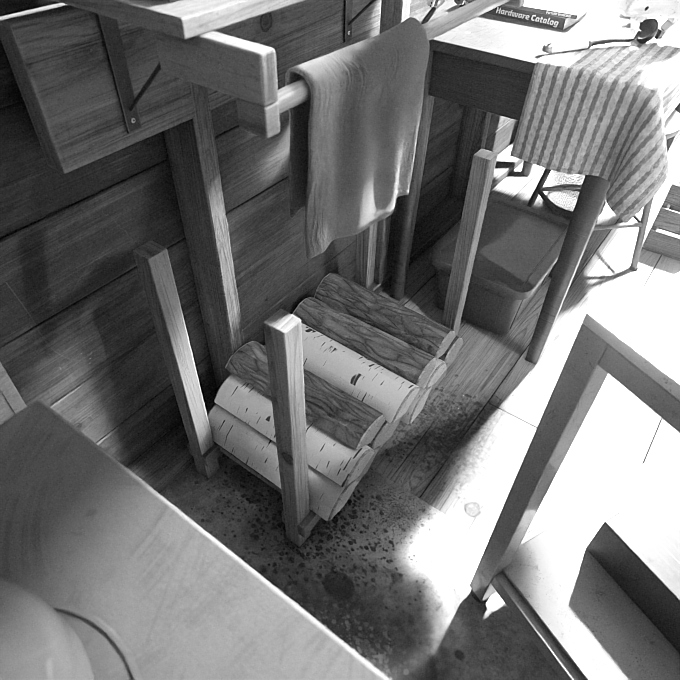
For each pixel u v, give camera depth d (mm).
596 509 1085
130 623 394
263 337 1502
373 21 1156
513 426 1415
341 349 1265
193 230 1074
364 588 1118
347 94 650
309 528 1127
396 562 1157
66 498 462
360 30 1134
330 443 1125
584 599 964
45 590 409
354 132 687
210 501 1248
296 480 1001
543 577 989
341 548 1176
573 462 1342
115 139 793
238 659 379
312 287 1600
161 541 437
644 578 918
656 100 1007
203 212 1020
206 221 1030
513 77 1176
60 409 1040
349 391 1215
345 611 1085
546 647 923
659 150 1033
